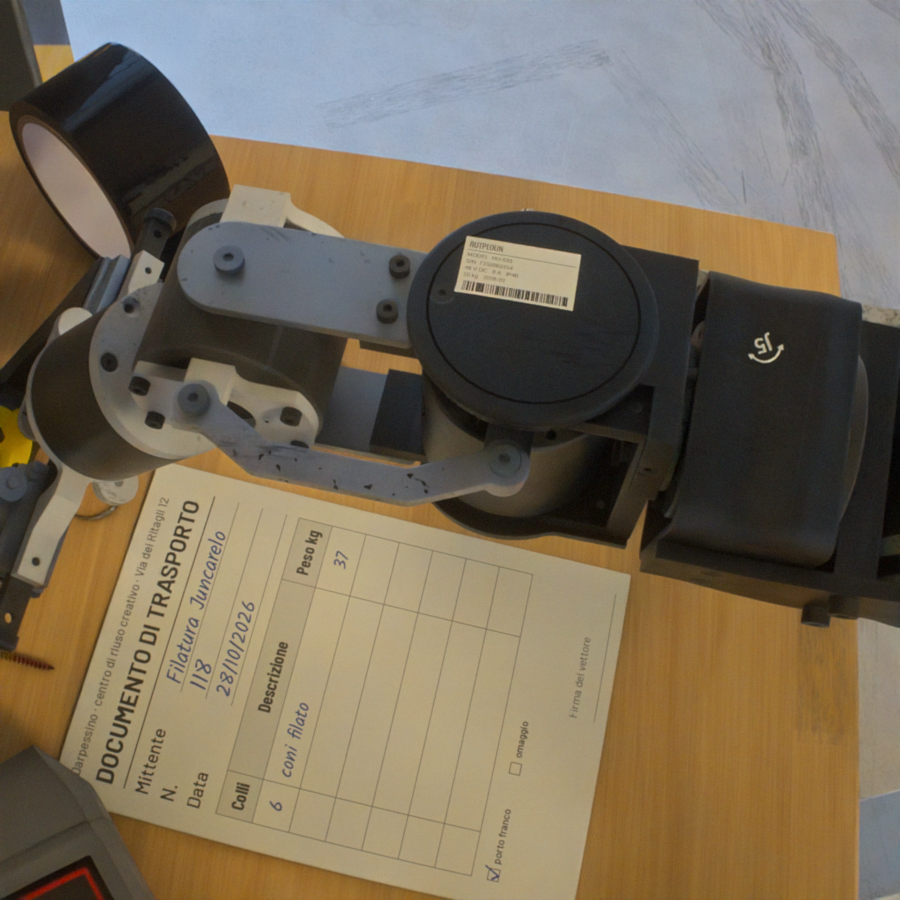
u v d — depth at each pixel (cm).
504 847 42.2
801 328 28.1
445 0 184.4
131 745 42.4
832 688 46.4
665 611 47.2
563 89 178.2
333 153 55.5
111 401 32.8
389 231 53.8
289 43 176.8
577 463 30.2
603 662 45.7
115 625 44.3
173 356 29.1
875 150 180.5
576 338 27.3
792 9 193.3
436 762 43.4
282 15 179.4
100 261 42.2
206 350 28.5
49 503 36.4
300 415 29.5
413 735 43.7
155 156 44.1
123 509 46.6
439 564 46.8
